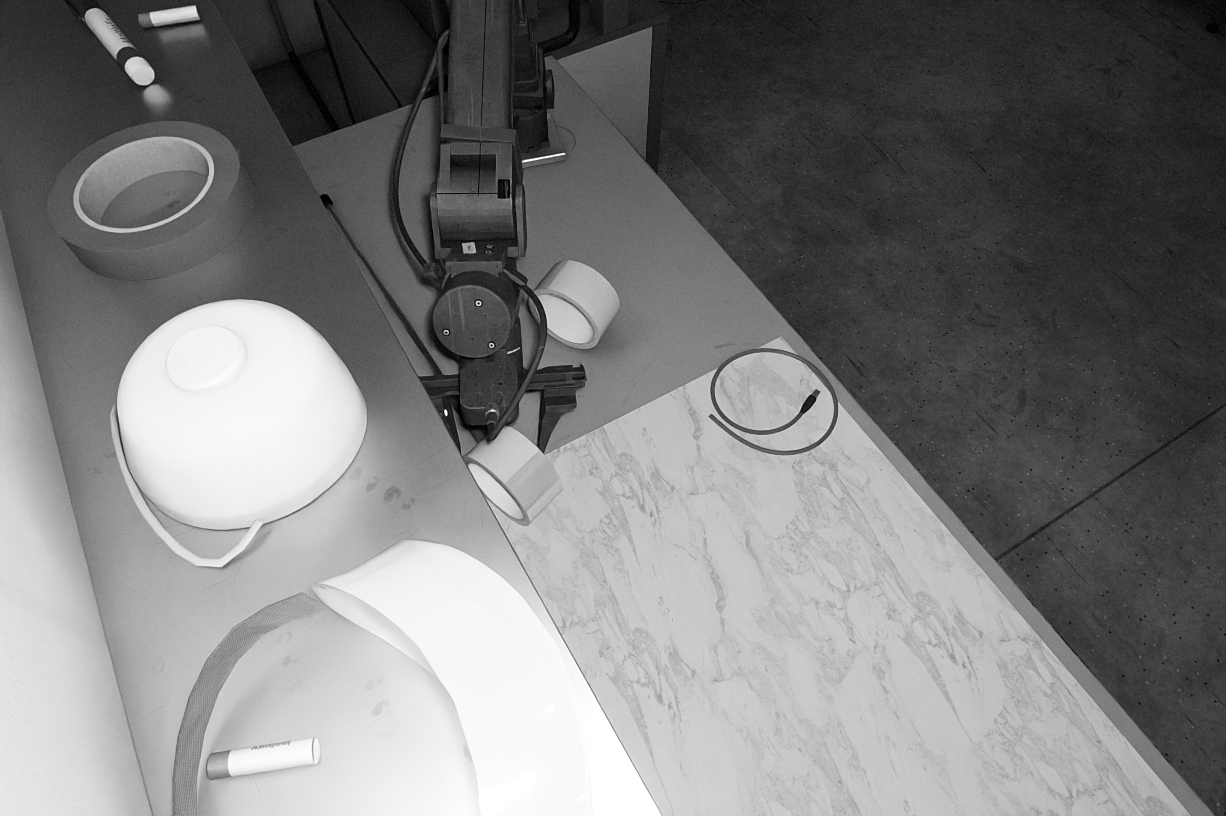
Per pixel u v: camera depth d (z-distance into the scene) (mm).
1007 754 724
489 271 652
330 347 415
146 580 378
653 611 793
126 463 408
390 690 352
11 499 338
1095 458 1797
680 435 898
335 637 365
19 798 247
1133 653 1566
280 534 391
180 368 366
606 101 1796
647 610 793
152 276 473
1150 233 2166
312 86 2414
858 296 2039
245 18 2376
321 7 1849
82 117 553
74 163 492
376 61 1603
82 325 457
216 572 380
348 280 476
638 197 1096
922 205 2212
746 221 2173
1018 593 805
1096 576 1650
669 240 1055
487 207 651
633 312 991
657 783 710
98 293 470
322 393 388
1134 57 2583
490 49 675
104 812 291
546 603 796
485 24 678
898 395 1882
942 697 751
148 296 469
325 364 396
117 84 572
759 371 945
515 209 690
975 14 2696
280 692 351
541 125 1097
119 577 378
